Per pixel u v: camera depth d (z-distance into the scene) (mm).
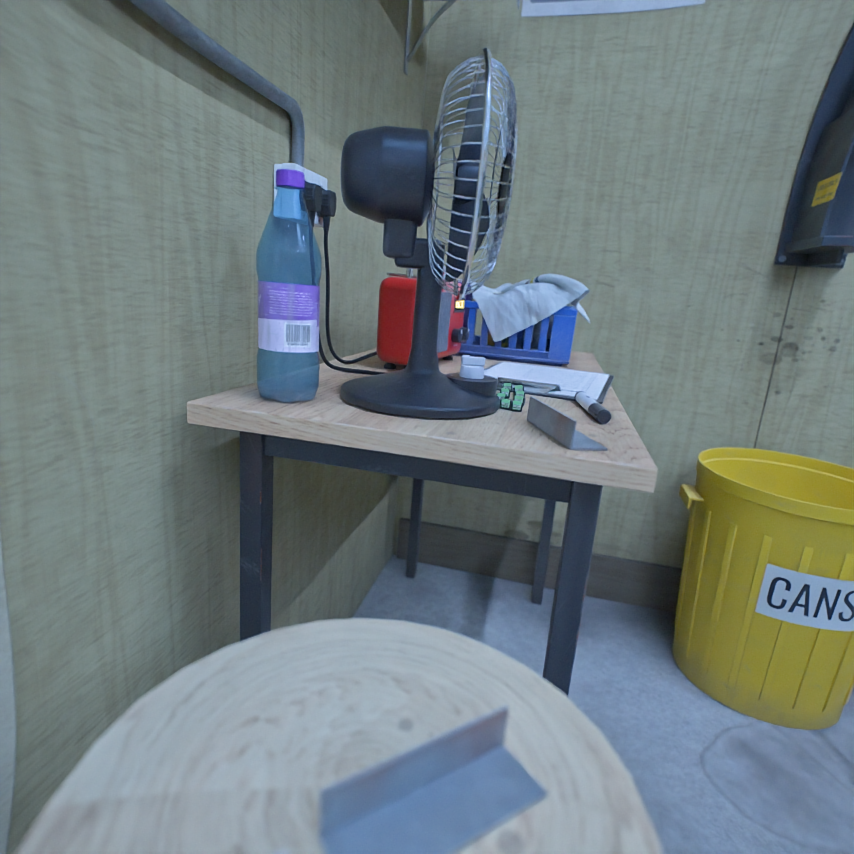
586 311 1541
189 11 605
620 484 530
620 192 1455
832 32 1298
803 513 1106
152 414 630
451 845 276
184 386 678
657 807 1022
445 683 392
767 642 1204
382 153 607
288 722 347
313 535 1150
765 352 1462
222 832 276
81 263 509
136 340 590
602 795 314
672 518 1618
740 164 1378
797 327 1431
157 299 613
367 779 282
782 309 1430
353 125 1072
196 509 737
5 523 470
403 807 294
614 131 1425
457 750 316
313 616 1217
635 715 1242
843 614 1144
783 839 1008
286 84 813
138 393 604
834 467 1404
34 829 281
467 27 1448
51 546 518
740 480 1499
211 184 677
